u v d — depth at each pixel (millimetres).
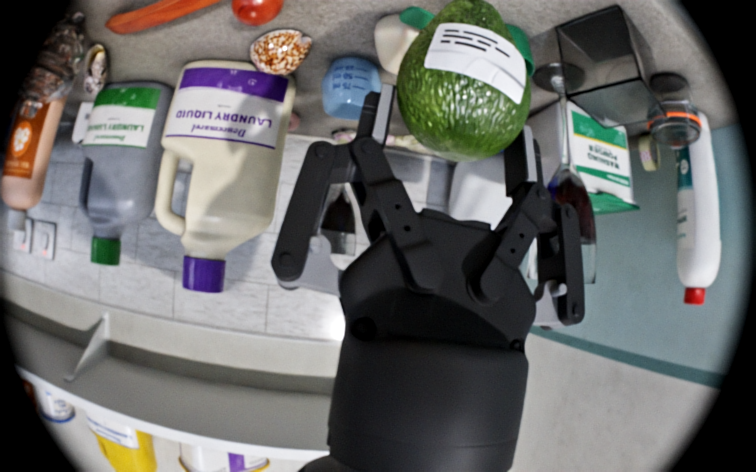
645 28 189
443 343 102
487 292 125
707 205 253
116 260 430
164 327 624
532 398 651
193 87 363
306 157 140
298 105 529
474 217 597
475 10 144
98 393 409
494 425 92
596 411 461
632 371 410
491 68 134
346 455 96
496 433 92
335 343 692
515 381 101
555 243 170
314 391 689
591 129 376
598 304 529
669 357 341
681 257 291
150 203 446
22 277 512
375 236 159
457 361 97
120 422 380
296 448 450
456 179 643
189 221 365
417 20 236
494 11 148
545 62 308
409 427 91
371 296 126
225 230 382
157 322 621
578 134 370
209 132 367
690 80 222
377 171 143
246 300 659
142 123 411
